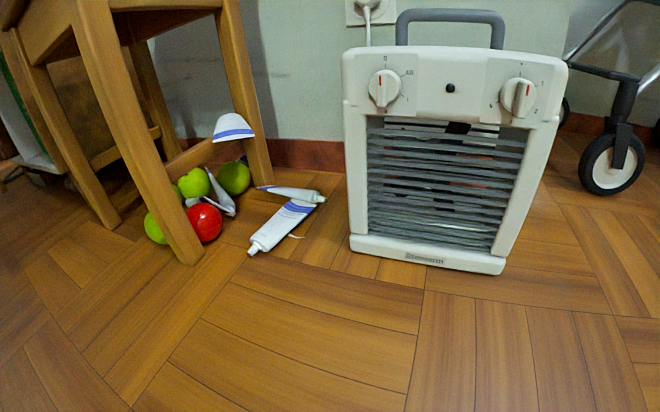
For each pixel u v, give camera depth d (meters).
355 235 0.321
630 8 0.418
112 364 0.204
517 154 0.198
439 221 0.268
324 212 0.416
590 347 0.180
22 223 0.477
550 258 0.284
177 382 0.197
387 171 0.256
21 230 0.446
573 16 0.509
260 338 0.240
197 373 0.206
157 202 0.265
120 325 0.247
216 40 0.450
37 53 0.210
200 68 0.501
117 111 0.202
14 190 0.733
